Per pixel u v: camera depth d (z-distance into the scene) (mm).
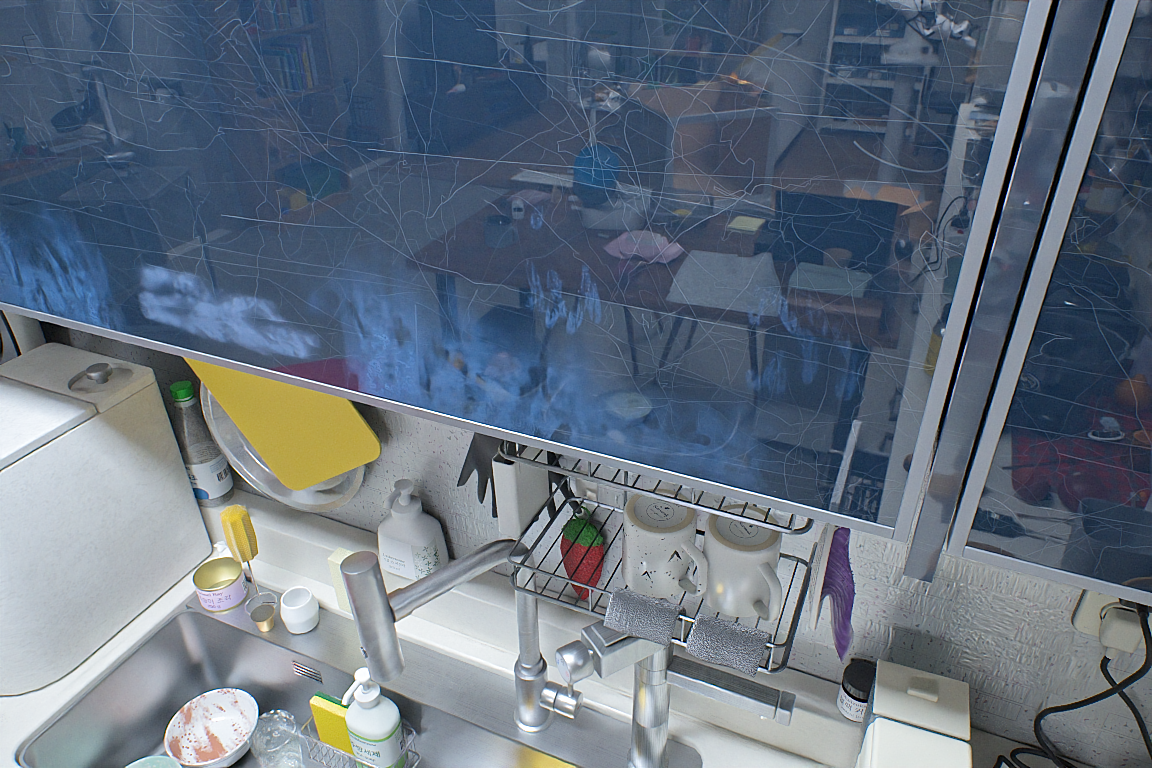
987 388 443
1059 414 435
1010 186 391
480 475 1072
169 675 1318
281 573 1369
